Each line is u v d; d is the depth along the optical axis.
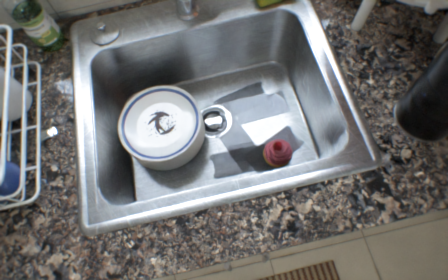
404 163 0.565
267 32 0.776
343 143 0.604
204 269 1.365
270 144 0.729
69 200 0.589
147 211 0.567
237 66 0.861
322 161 0.576
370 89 0.626
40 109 0.672
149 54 0.758
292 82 0.837
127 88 0.839
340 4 0.713
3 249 0.564
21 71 0.715
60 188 0.600
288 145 0.727
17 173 0.576
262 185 0.568
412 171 0.558
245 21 0.732
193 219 0.557
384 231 1.364
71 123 0.652
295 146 0.773
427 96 0.496
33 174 0.615
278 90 0.837
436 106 0.491
